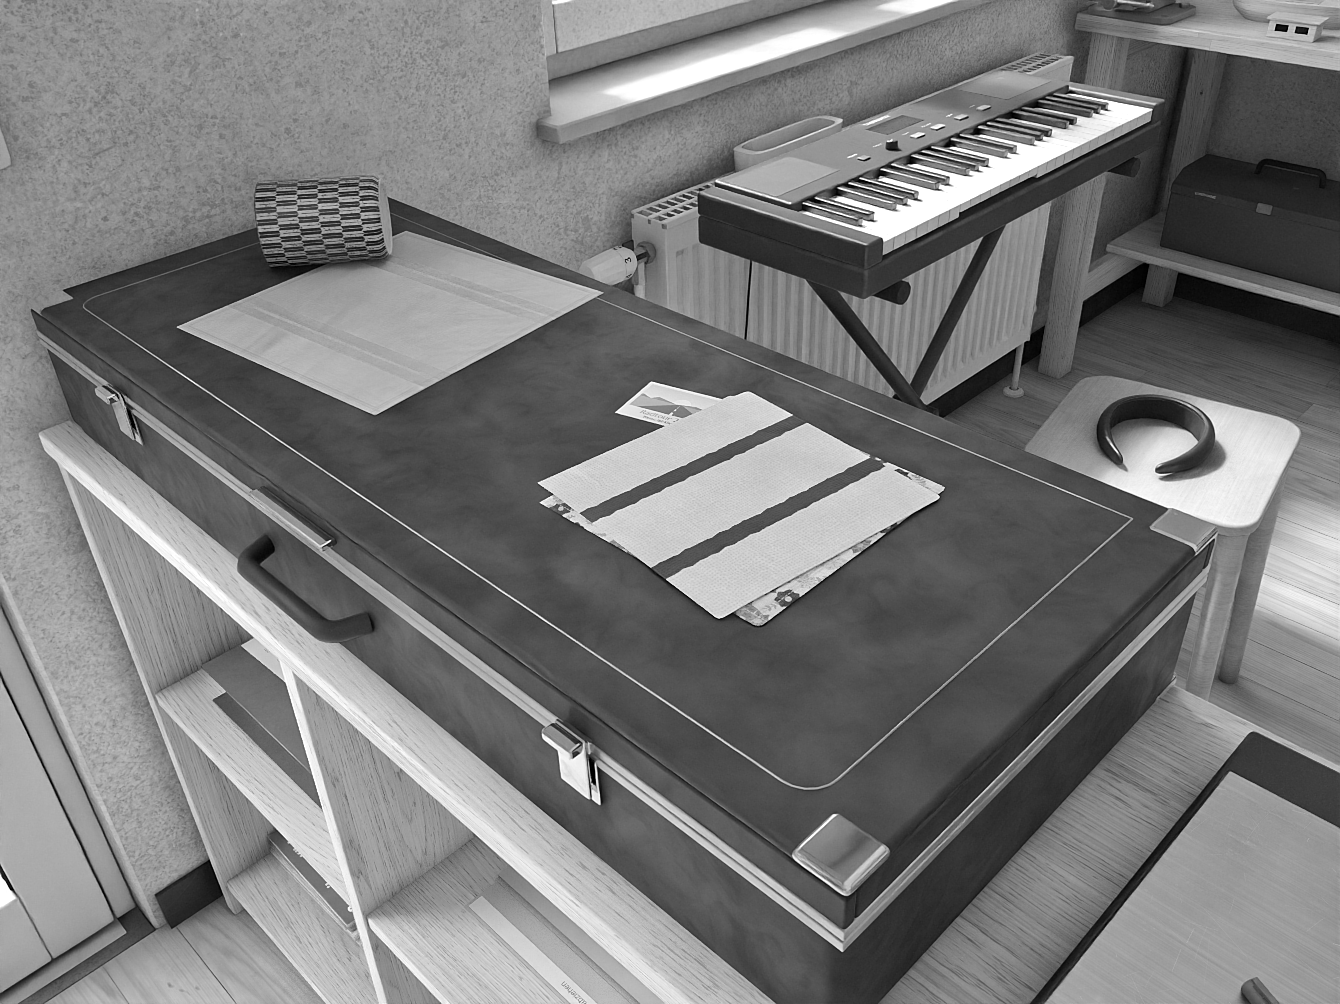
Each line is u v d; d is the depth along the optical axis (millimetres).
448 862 1179
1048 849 737
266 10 1239
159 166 1222
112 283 1161
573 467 856
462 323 1058
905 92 2095
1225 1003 605
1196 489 1539
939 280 2234
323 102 1323
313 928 1524
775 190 1540
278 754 1304
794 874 580
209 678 1413
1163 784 776
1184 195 2665
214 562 1013
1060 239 2608
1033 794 706
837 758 619
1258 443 1624
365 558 801
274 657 1355
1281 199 2541
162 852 1568
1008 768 651
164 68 1188
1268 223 2561
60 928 1551
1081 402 1730
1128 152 1800
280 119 1295
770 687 664
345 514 819
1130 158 1816
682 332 1030
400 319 1069
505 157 1530
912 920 636
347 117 1351
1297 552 2201
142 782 1502
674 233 1667
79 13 1115
